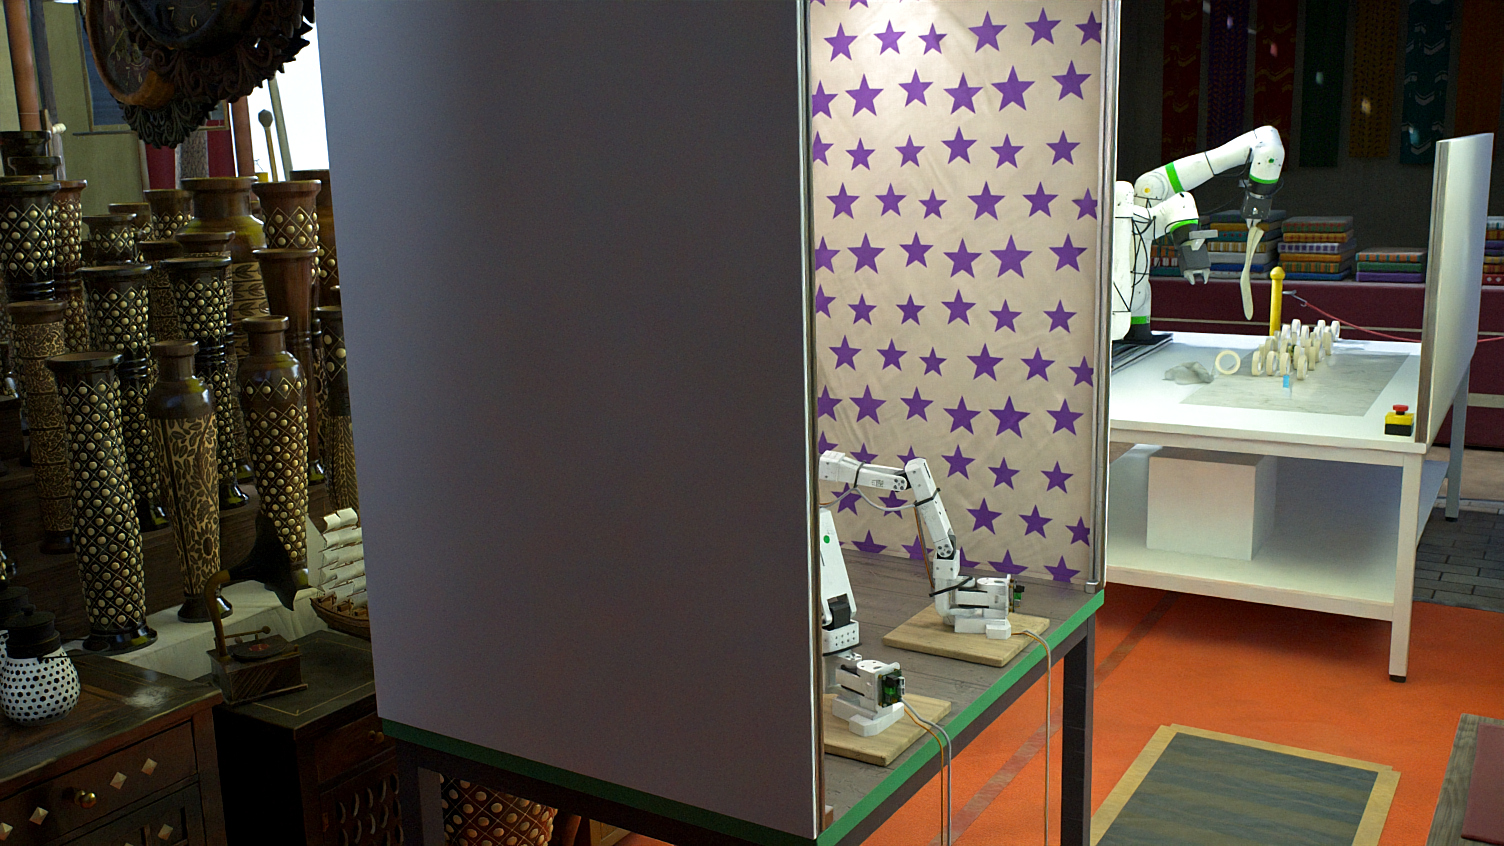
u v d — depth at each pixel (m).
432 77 1.552
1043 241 2.189
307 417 2.743
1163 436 4.129
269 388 2.651
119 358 2.388
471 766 1.758
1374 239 8.969
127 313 2.600
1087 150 2.124
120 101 3.262
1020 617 2.079
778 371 1.377
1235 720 3.701
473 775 1.759
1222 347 5.478
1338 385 4.615
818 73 2.347
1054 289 2.194
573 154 1.465
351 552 2.584
